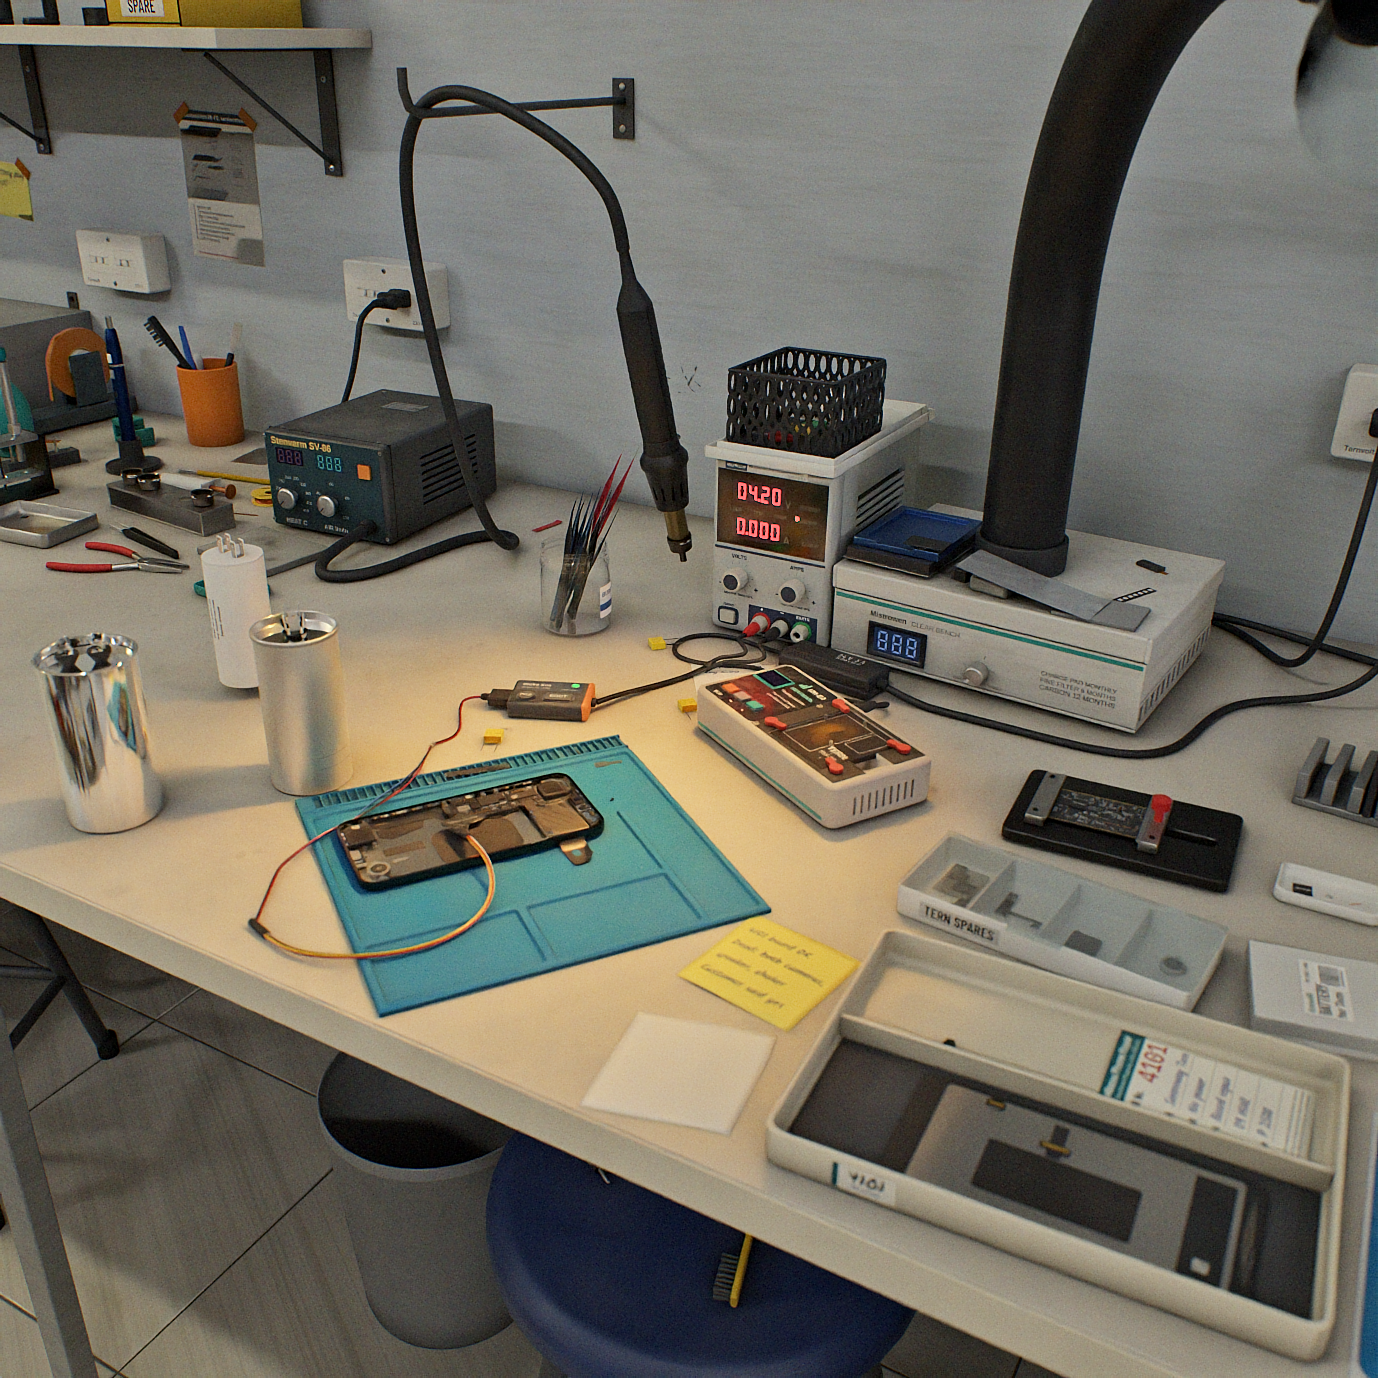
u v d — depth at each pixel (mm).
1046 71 1128
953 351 1257
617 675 1096
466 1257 1350
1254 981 725
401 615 1203
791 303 1319
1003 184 1179
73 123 1707
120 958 2008
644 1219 948
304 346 1656
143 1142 1678
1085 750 985
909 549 1077
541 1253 924
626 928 784
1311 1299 554
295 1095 1755
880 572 1080
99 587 1255
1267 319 1116
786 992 735
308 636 895
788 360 1343
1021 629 1019
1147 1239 579
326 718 901
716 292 1354
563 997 730
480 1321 1409
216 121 1589
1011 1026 707
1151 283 1150
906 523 1139
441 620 1194
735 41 1248
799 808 911
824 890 824
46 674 825
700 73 1276
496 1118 685
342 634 1164
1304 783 913
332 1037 731
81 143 1713
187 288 1717
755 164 1283
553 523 1429
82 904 809
